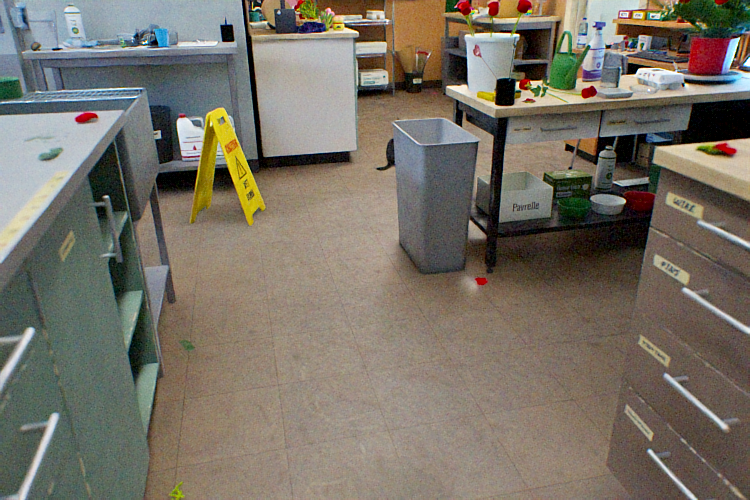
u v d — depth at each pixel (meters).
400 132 2.726
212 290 2.624
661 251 1.222
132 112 1.864
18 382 0.803
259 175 4.207
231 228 3.293
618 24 4.315
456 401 1.900
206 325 2.354
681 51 3.897
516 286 2.608
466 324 2.325
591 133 2.565
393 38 6.758
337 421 1.823
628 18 4.184
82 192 1.203
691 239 1.137
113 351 1.309
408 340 2.228
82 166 1.150
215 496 1.569
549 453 1.688
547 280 2.655
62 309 1.006
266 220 3.397
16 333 0.813
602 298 2.498
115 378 1.303
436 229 2.626
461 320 2.353
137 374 1.885
